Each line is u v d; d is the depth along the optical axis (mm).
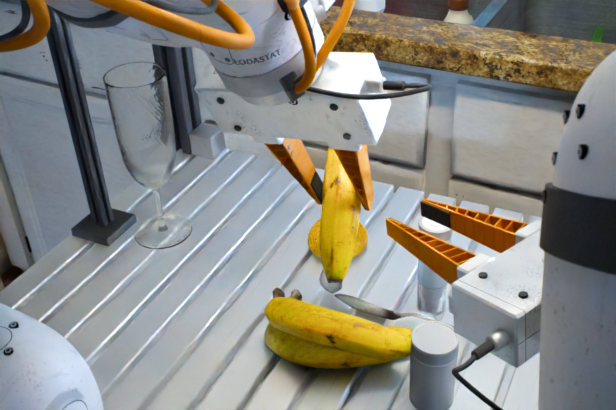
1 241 2056
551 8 1488
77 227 969
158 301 862
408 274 882
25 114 1699
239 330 817
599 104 211
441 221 614
